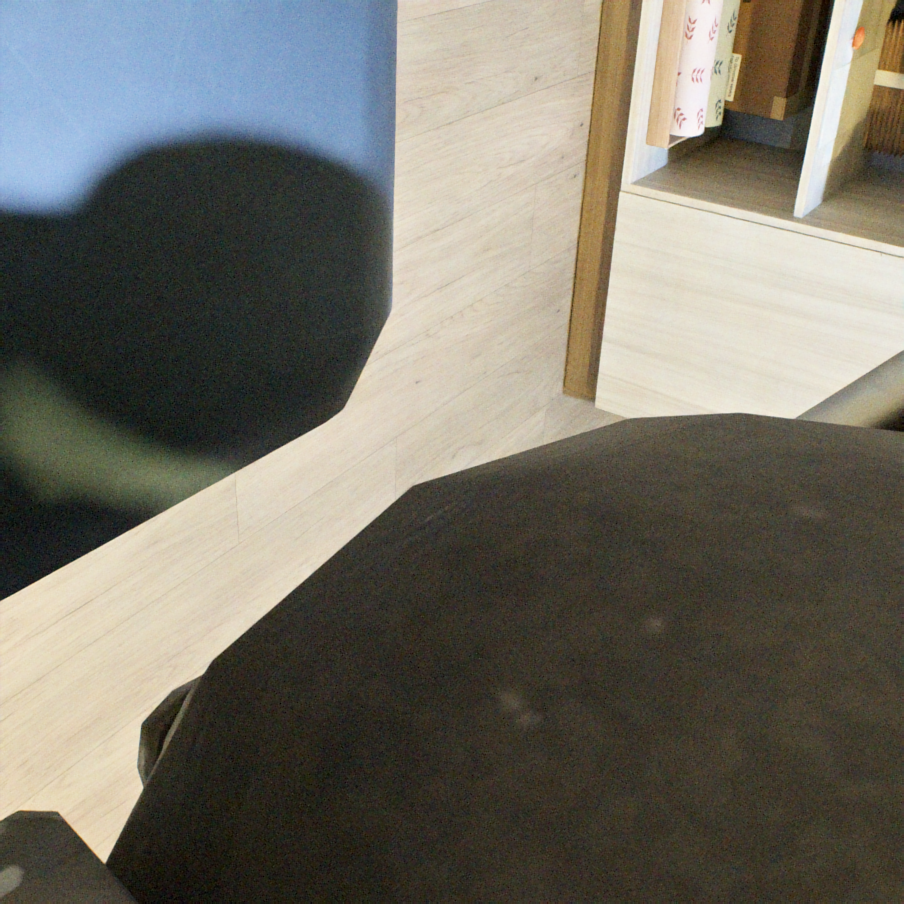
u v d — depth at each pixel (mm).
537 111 2358
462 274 2308
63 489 51
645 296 2616
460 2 2014
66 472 51
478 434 2584
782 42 2525
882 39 2484
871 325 2363
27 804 1721
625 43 2454
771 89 2577
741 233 2434
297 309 59
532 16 2228
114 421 52
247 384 58
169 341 53
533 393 2759
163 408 54
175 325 53
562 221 2606
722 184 2557
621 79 2491
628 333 2679
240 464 63
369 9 56
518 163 2358
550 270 2632
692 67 2426
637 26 2425
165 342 53
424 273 2188
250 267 56
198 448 58
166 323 52
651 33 2385
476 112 2167
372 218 62
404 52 1924
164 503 59
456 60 2059
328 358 63
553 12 2289
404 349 2212
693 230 2490
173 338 53
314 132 56
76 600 1674
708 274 2512
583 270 2731
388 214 64
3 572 51
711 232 2469
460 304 2338
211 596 1942
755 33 2549
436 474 2476
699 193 2496
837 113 2363
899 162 2696
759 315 2486
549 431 2908
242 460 63
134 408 53
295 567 2129
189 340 54
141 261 50
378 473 2274
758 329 2500
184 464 58
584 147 2584
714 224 2458
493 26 2125
